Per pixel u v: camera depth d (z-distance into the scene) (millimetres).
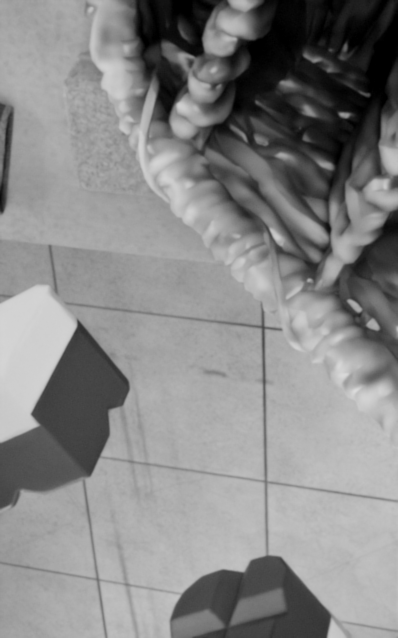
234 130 549
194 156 509
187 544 2239
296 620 145
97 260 1892
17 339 125
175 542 2244
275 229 507
